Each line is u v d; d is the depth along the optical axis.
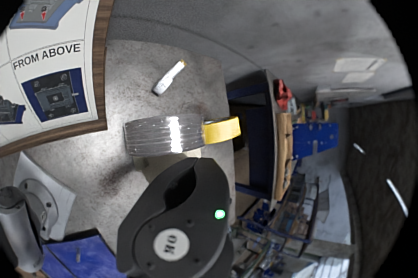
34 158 0.098
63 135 0.129
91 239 0.144
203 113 0.354
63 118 0.118
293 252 5.554
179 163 0.125
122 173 0.224
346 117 2.629
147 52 0.239
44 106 0.079
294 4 0.090
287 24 0.160
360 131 1.627
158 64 0.260
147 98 0.252
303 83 0.642
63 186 0.134
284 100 0.510
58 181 0.130
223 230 0.054
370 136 1.039
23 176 0.067
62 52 0.054
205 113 0.359
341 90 0.551
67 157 0.151
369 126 1.068
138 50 0.224
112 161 0.211
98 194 0.188
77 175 0.163
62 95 0.092
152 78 0.255
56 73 0.065
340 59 0.203
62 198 0.127
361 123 1.526
